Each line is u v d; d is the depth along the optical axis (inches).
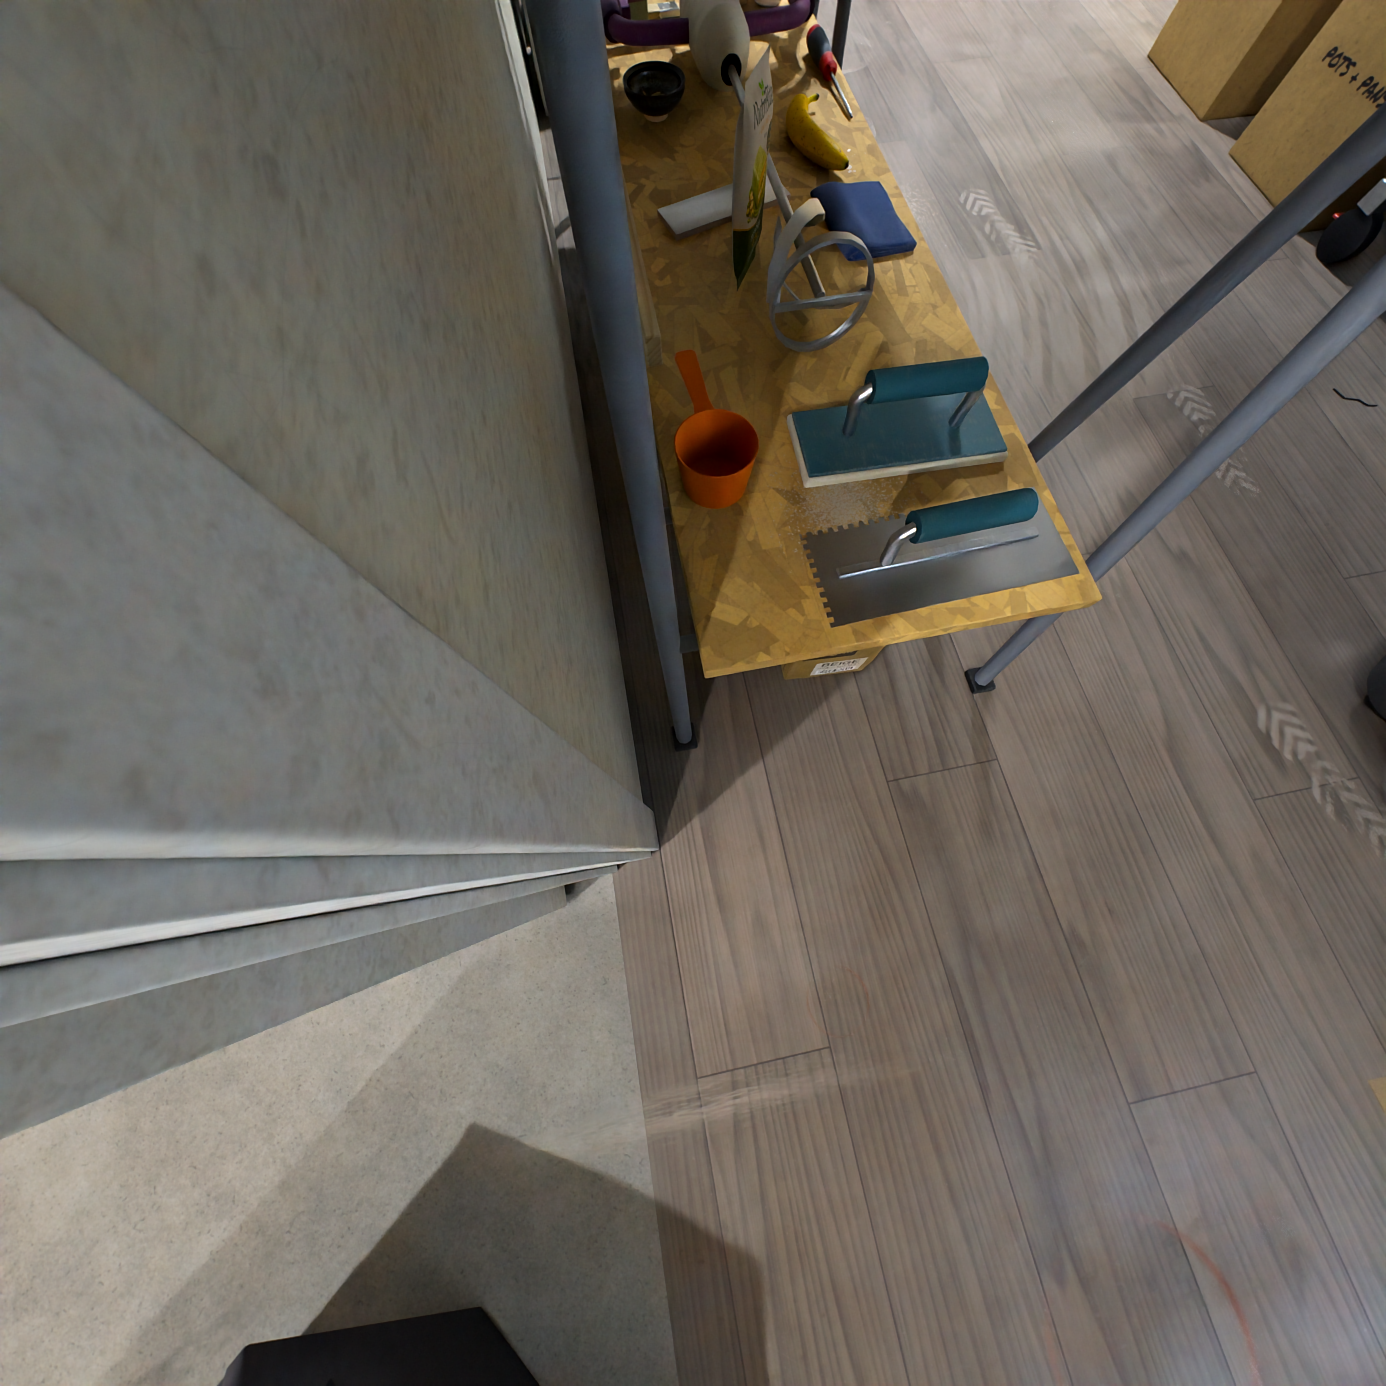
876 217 27.12
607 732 20.23
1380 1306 22.58
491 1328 22.00
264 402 4.11
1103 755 30.37
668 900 27.81
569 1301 22.60
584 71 6.76
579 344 40.84
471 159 14.24
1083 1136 24.51
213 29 4.33
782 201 24.28
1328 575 34.25
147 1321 22.37
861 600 20.36
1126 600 33.64
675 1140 24.44
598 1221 23.48
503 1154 24.26
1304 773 30.04
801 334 25.02
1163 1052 25.60
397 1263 23.00
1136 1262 23.04
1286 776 29.99
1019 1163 24.18
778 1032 25.86
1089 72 53.12
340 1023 25.96
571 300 42.41
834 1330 22.31
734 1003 26.26
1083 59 53.88
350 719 3.62
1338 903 27.80
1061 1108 24.86
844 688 31.68
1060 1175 24.03
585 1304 22.57
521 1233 23.34
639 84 30.20
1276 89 44.66
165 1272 22.89
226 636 2.71
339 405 5.21
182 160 3.72
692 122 30.52
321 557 3.63
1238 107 49.87
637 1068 25.36
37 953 2.90
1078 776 29.97
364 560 5.14
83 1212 23.56
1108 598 33.68
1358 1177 24.02
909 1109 24.84
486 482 9.92
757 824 29.08
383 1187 23.86
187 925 3.19
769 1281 22.82
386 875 4.56
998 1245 23.22
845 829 29.00
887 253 26.68
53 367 2.11
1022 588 20.59
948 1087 25.13
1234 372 39.98
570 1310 22.50
